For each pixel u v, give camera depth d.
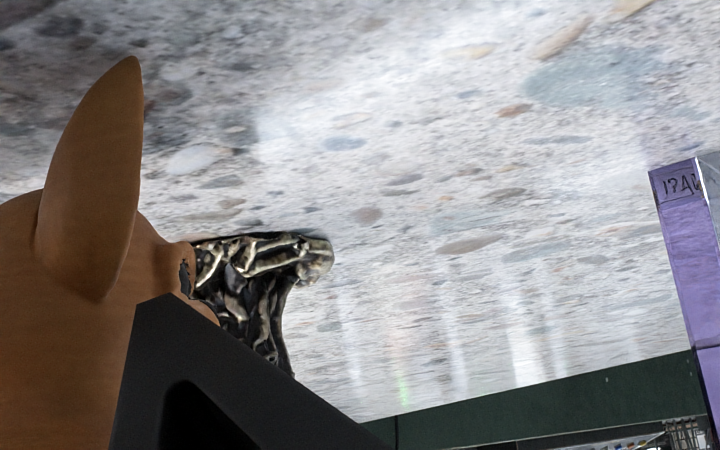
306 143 0.150
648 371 2.262
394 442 1.588
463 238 0.228
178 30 0.109
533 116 0.155
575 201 0.211
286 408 0.087
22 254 0.119
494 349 0.452
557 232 0.237
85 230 0.110
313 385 0.475
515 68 0.135
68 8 0.100
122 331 0.120
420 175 0.175
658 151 0.185
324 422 0.084
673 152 0.187
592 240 0.253
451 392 0.650
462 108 0.146
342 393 0.537
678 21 0.128
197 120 0.134
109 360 0.119
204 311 0.137
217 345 0.099
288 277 0.208
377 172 0.169
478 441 1.743
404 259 0.239
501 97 0.144
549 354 0.514
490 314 0.347
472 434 1.737
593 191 0.205
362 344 0.368
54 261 0.115
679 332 0.513
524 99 0.147
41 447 0.108
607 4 0.120
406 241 0.221
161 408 0.094
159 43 0.111
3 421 0.114
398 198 0.187
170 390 0.096
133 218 0.110
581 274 0.299
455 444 1.696
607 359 0.599
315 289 0.256
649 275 0.321
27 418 0.114
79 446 0.110
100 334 0.118
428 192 0.186
